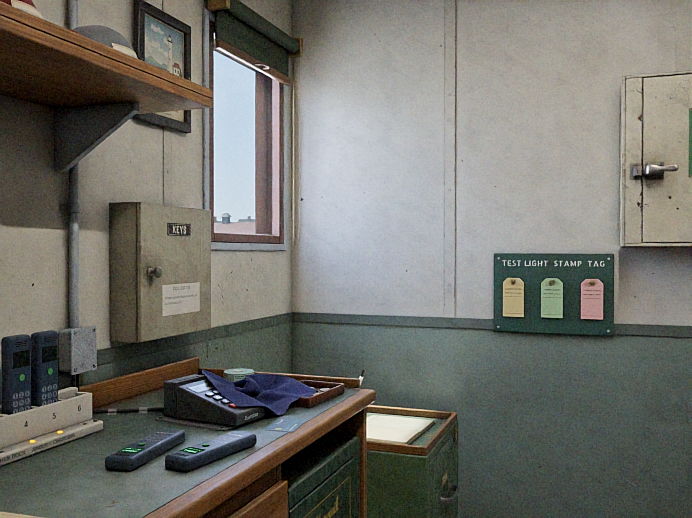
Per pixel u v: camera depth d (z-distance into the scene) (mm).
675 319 1921
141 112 1341
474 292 2118
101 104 1268
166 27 1631
